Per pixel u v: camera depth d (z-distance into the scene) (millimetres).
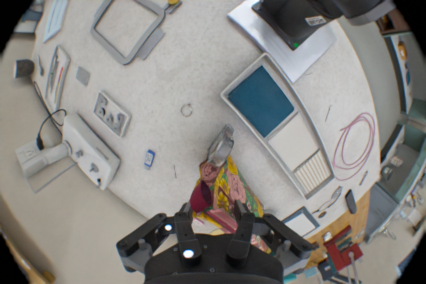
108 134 239
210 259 58
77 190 228
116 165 240
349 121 191
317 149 218
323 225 339
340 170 240
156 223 91
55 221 130
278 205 288
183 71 186
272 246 81
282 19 116
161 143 238
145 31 152
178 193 287
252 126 211
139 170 269
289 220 309
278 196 275
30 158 118
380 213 652
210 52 173
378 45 498
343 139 208
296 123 196
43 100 204
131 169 271
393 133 879
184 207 135
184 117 216
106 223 241
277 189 267
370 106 167
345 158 226
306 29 104
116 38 159
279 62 161
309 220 313
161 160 254
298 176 238
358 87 158
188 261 51
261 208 256
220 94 179
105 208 268
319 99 184
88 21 131
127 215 307
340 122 195
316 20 78
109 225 244
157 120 221
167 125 224
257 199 265
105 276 139
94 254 160
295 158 222
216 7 140
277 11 114
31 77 161
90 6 113
